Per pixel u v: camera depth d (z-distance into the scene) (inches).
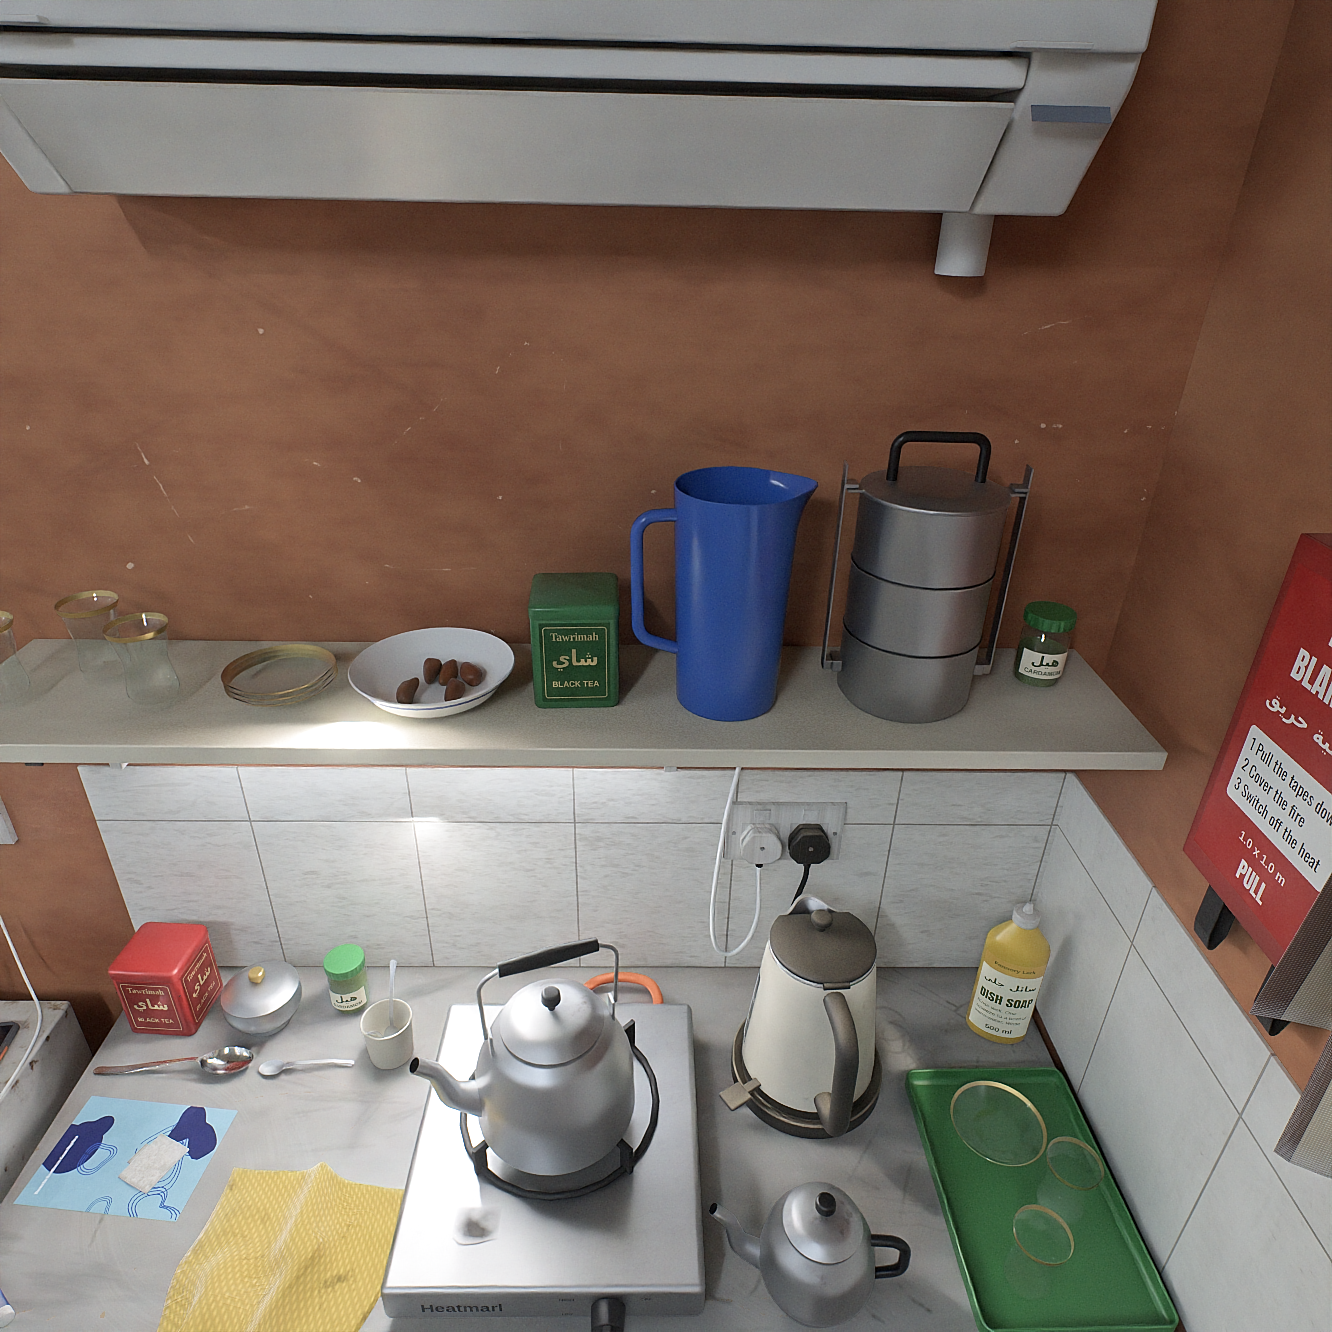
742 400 34.69
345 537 37.06
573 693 34.31
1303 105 28.54
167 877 45.30
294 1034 44.62
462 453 35.49
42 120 24.33
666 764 32.69
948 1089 42.46
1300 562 26.05
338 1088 42.05
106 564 37.45
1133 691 38.15
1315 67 28.04
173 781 42.52
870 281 32.74
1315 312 27.94
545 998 34.02
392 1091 41.97
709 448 35.55
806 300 33.01
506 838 44.48
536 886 45.99
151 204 31.17
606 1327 31.70
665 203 27.02
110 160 25.57
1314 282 28.00
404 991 47.09
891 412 35.00
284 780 42.60
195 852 44.57
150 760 32.24
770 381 34.36
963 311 33.28
